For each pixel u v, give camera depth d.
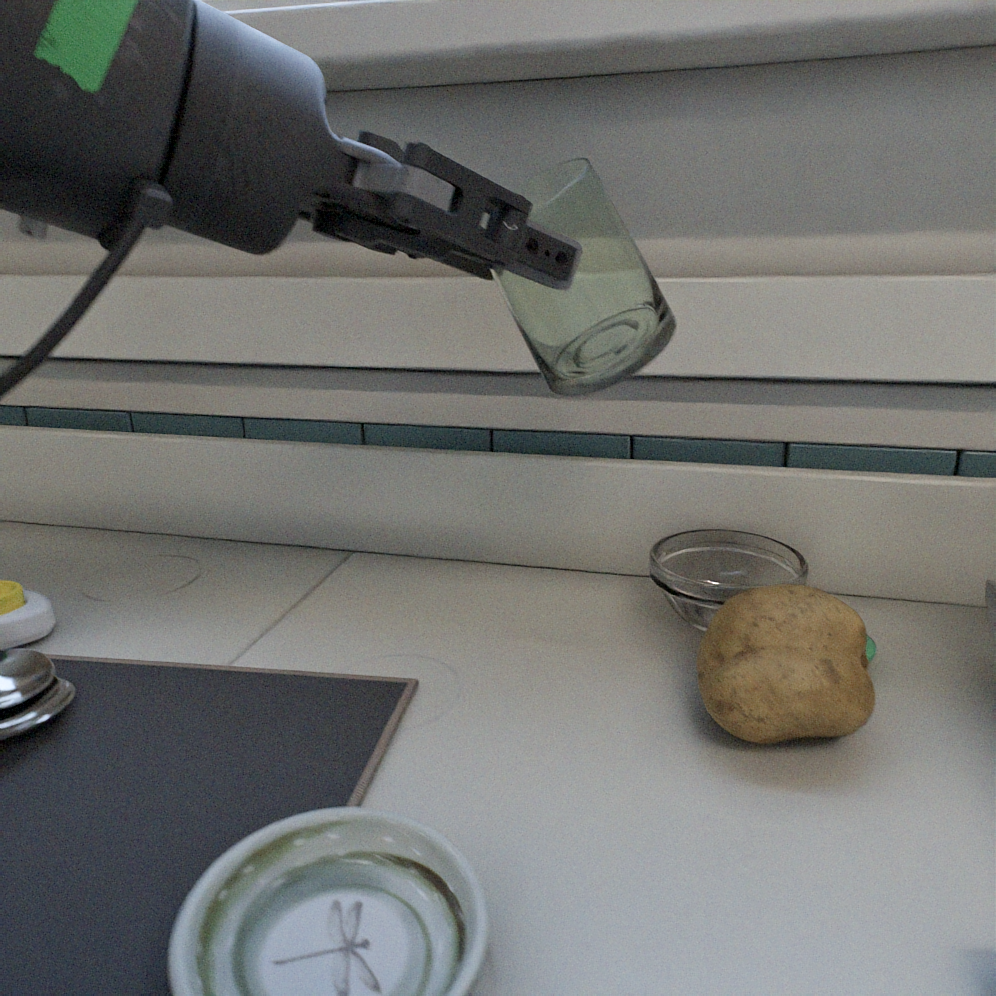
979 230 0.465
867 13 0.377
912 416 0.501
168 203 0.256
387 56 0.435
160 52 0.243
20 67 0.228
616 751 0.371
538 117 0.504
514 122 0.509
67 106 0.237
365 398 0.591
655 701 0.408
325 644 0.470
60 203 0.260
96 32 0.233
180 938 0.245
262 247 0.307
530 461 0.540
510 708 0.405
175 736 0.382
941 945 0.273
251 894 0.275
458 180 0.286
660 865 0.306
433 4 0.421
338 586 0.544
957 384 0.494
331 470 0.581
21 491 0.659
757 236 0.495
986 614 0.491
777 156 0.478
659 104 0.485
